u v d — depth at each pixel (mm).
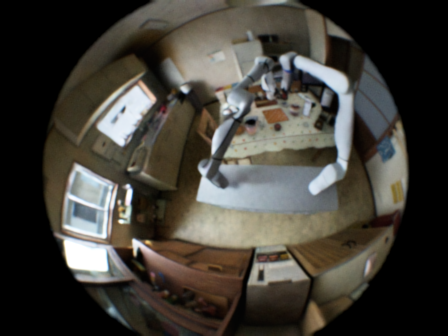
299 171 687
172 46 1085
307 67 219
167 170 1590
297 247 740
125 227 1026
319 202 542
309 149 1300
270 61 329
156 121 1720
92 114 451
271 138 806
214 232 1297
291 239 947
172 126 1773
